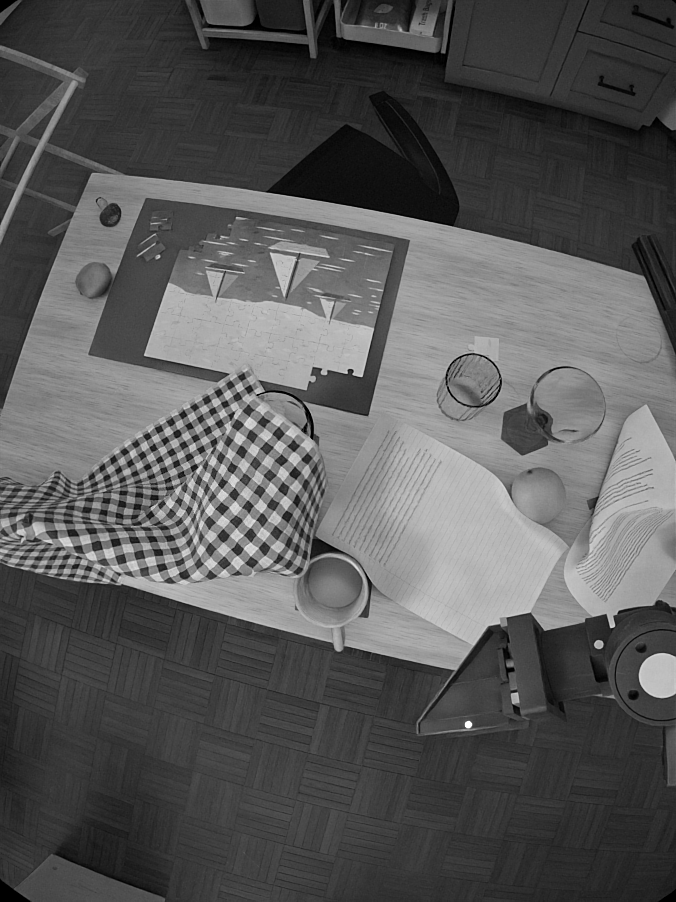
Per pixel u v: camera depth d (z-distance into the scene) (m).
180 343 0.690
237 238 0.710
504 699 0.339
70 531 0.482
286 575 0.537
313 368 0.680
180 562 0.506
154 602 1.375
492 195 1.512
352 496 0.659
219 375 0.683
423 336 0.686
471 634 0.628
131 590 1.381
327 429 0.673
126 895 1.193
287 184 1.534
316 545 0.643
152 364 0.690
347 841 1.259
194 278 0.703
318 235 0.706
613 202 1.498
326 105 1.584
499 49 1.338
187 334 0.692
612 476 0.601
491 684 0.364
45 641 1.367
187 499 0.555
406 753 1.292
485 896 1.216
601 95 1.391
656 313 0.680
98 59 1.667
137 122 1.607
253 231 0.711
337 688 1.325
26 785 1.304
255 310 0.693
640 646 0.270
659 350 0.672
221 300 0.697
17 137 0.984
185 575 0.493
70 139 1.611
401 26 1.497
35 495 0.561
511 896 1.212
